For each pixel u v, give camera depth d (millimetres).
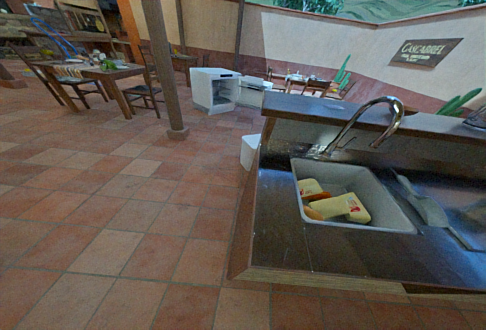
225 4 4256
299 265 323
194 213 1260
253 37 4756
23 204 1147
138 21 4662
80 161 1556
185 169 1651
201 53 5173
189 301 845
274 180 518
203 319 798
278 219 403
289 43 4805
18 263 881
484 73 2073
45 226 1049
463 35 2389
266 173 541
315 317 856
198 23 4599
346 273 322
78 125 2059
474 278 346
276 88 3569
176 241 1076
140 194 1339
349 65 5134
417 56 2995
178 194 1388
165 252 1015
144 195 1336
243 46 4947
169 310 808
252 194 553
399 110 383
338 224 415
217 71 2515
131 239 1052
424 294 902
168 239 1080
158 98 3210
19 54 1919
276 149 675
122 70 2040
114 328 738
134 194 1332
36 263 891
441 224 451
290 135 728
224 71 2597
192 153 1885
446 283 331
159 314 793
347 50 4835
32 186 1273
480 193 585
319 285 873
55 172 1412
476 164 784
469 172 725
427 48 2843
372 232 407
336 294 951
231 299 872
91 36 3964
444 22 2694
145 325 757
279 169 567
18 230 1011
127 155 1712
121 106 2177
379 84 3833
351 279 916
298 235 375
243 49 5007
